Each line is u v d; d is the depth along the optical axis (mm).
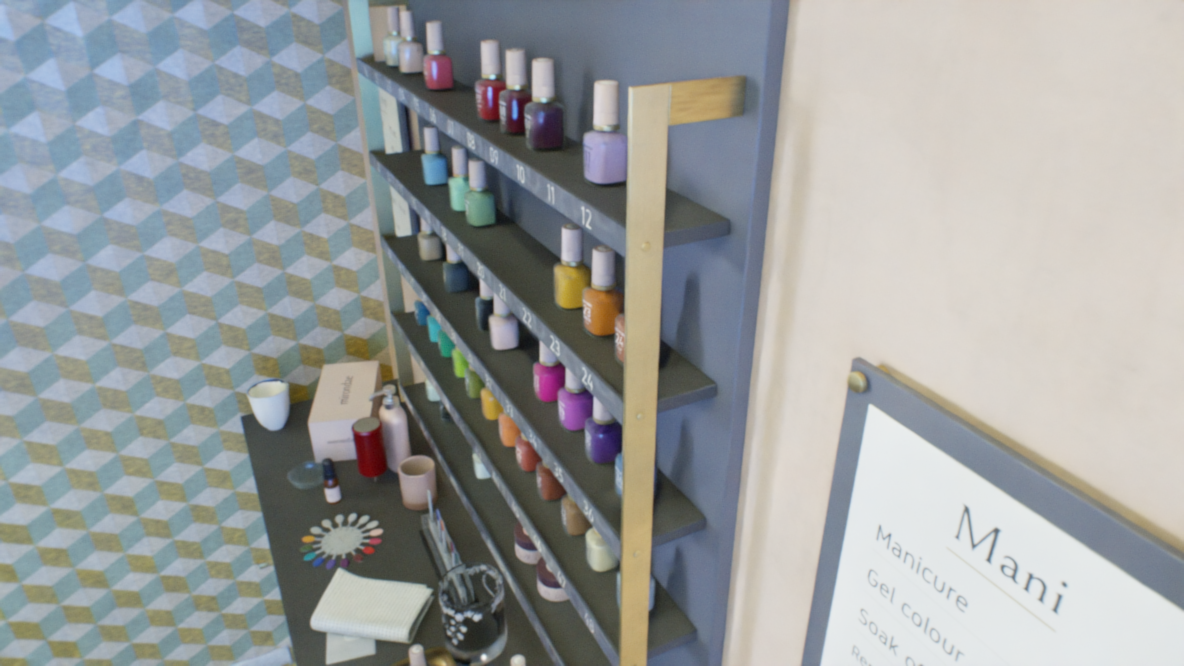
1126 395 344
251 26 1508
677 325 641
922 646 463
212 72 1510
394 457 1517
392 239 1231
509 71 726
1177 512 335
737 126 517
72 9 1375
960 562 424
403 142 1301
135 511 1794
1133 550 338
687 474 680
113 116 1466
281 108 1591
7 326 1527
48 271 1520
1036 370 380
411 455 1541
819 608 549
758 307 566
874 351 473
